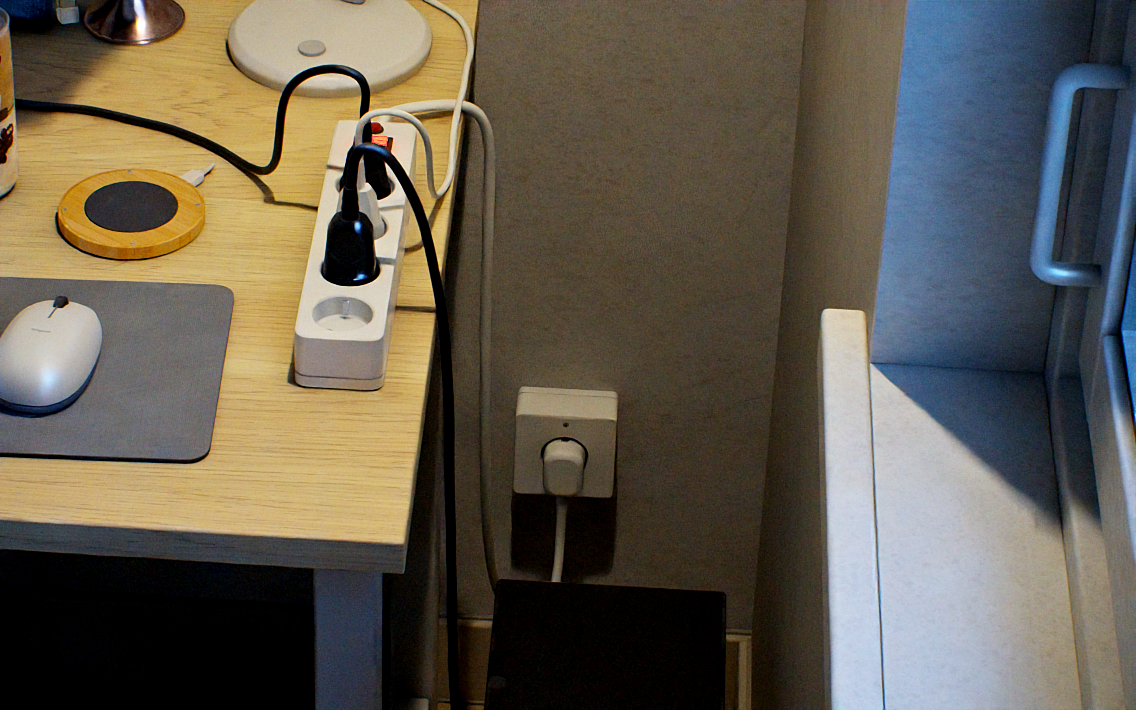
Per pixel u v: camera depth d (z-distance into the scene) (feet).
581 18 8.465
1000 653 4.990
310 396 6.909
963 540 5.210
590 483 9.158
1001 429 5.451
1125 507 4.826
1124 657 4.748
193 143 7.693
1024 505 5.288
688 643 8.136
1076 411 5.376
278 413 6.857
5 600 9.619
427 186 7.578
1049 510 5.279
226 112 7.809
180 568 9.564
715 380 9.094
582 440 9.075
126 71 7.947
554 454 9.023
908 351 5.571
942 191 5.387
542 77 8.570
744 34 8.469
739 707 9.340
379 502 6.629
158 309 7.122
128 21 8.059
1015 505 5.287
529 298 8.968
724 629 8.190
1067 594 5.109
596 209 8.794
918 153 5.348
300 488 6.656
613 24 8.471
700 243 8.841
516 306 8.984
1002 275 5.475
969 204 5.399
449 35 8.137
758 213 8.778
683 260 8.874
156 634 9.665
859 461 5.367
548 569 9.501
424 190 7.564
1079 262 5.328
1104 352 5.136
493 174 7.993
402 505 6.624
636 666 8.059
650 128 8.643
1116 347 5.137
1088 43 5.216
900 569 5.146
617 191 8.759
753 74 8.536
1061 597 5.103
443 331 7.205
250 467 6.706
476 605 9.590
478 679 9.704
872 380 5.550
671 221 8.805
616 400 9.108
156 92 7.873
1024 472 5.358
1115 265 5.098
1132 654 4.677
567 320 9.003
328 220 7.214
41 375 6.756
